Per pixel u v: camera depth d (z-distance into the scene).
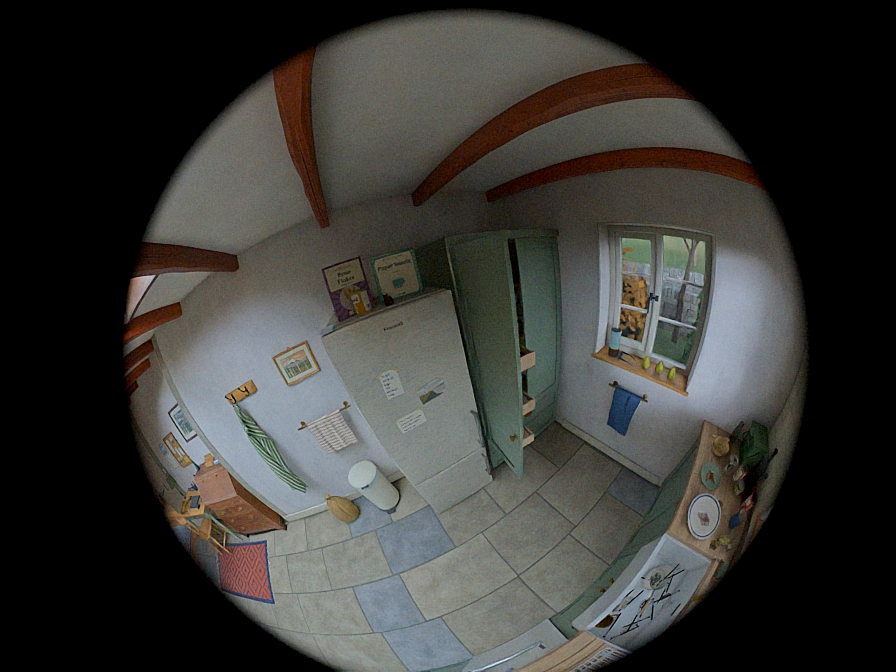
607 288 1.290
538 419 1.858
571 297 1.469
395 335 0.830
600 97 0.140
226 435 0.803
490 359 0.942
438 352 0.967
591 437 1.757
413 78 0.165
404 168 0.727
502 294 0.640
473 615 0.610
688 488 0.447
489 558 1.062
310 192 0.469
